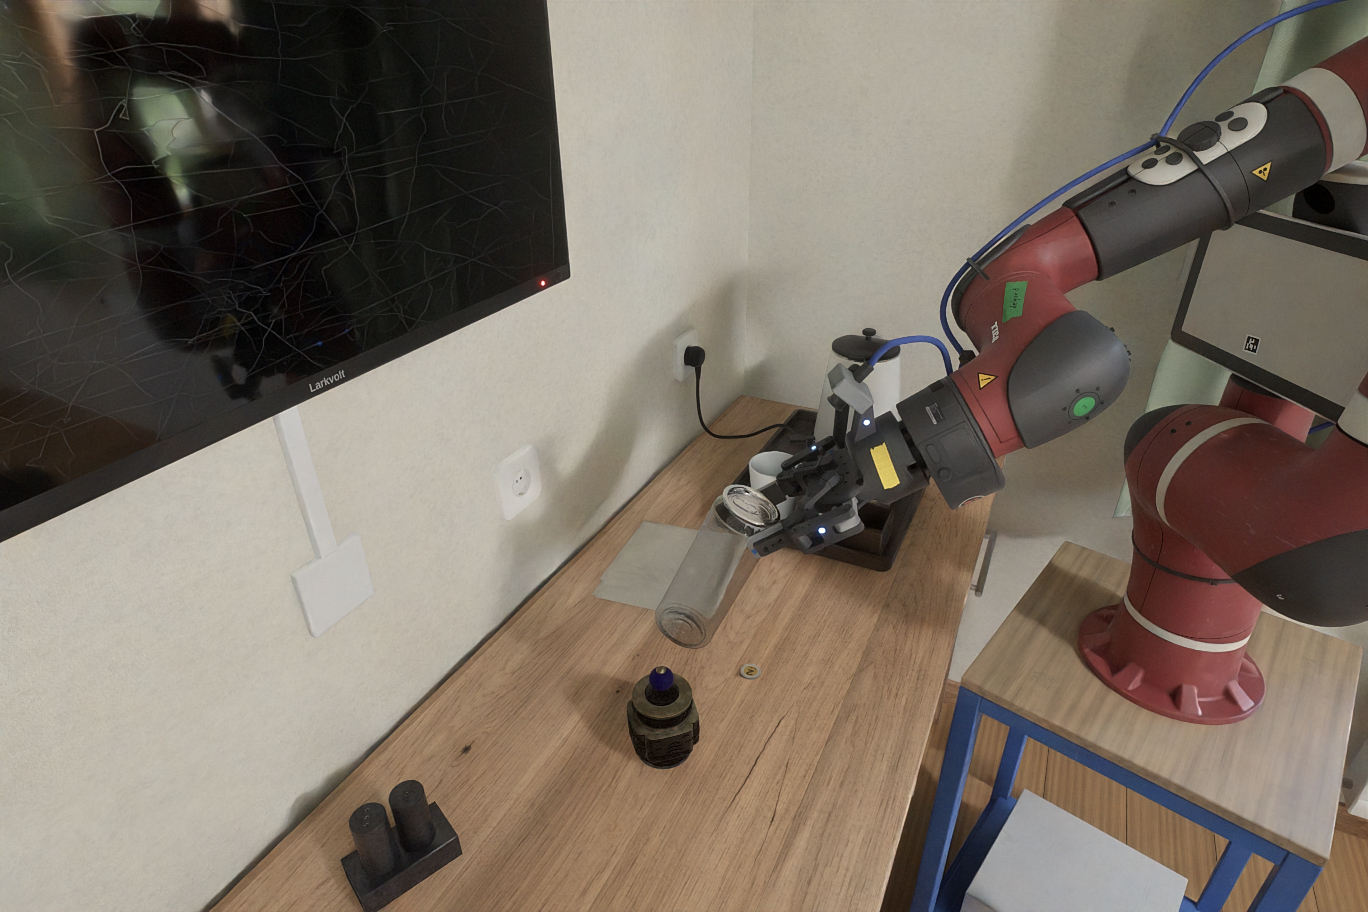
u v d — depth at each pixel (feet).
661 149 3.975
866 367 2.147
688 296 4.625
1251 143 2.108
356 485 2.616
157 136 1.611
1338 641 3.373
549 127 2.746
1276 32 3.140
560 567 3.944
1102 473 4.892
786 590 3.662
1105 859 4.186
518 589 3.639
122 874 2.151
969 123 4.360
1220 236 2.713
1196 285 2.835
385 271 2.223
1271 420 2.591
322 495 2.496
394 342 2.312
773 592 3.651
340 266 2.082
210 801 2.359
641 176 3.854
